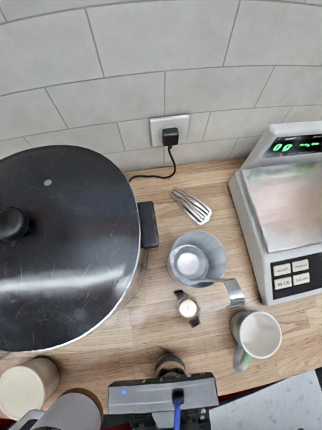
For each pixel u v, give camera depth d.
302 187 0.452
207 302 0.458
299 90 0.378
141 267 0.328
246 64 0.315
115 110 0.372
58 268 0.236
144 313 0.451
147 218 0.315
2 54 0.242
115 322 0.444
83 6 0.211
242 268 0.485
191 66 0.309
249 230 0.464
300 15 0.242
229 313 0.448
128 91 0.338
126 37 0.255
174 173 0.557
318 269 0.424
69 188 0.276
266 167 0.472
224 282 0.200
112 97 0.344
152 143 0.465
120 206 0.279
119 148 0.481
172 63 0.300
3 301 0.225
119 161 0.531
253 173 0.466
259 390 0.416
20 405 0.319
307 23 0.253
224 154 0.574
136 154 0.514
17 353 0.417
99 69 0.292
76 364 0.411
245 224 0.481
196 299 0.461
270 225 0.420
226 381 0.397
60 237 0.248
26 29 0.221
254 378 0.397
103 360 0.415
